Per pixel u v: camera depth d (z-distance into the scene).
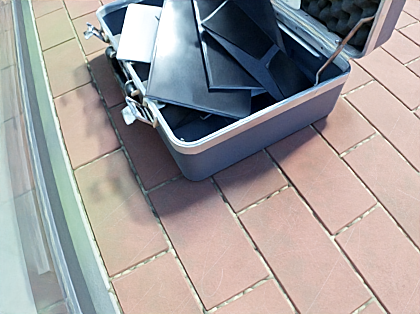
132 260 0.426
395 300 0.365
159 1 0.679
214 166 0.467
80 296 0.354
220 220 0.454
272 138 0.495
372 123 0.536
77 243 0.439
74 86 0.644
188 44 0.484
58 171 0.515
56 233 0.389
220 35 0.479
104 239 0.446
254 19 0.541
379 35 0.421
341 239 0.422
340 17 0.469
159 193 0.485
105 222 0.462
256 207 0.460
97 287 0.403
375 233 0.421
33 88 0.619
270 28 0.550
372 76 0.608
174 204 0.473
